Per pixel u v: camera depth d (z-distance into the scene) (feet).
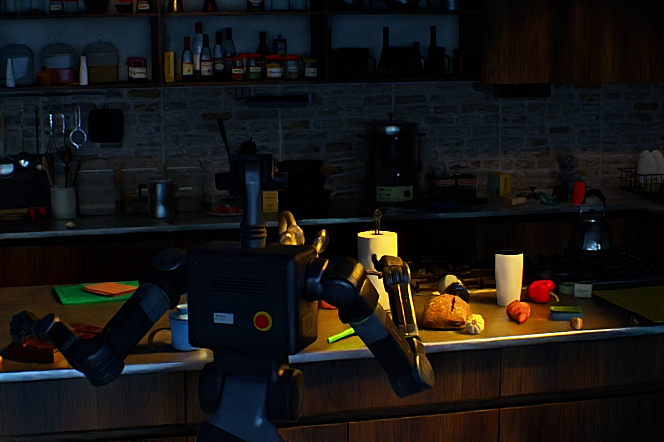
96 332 12.087
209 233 19.816
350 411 12.118
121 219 19.999
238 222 19.663
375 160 20.972
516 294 13.591
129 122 20.998
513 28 21.222
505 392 12.471
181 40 20.964
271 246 10.349
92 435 11.658
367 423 12.158
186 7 20.901
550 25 21.378
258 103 20.911
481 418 12.449
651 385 13.041
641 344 12.772
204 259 10.154
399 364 10.449
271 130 21.617
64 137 20.486
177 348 11.891
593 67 21.689
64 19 20.440
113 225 19.432
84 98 20.759
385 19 21.767
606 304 13.650
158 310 10.310
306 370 11.924
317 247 13.239
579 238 15.644
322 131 21.844
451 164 22.499
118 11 19.873
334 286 10.026
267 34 21.304
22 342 11.706
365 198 21.330
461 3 21.224
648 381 12.860
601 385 12.728
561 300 13.869
